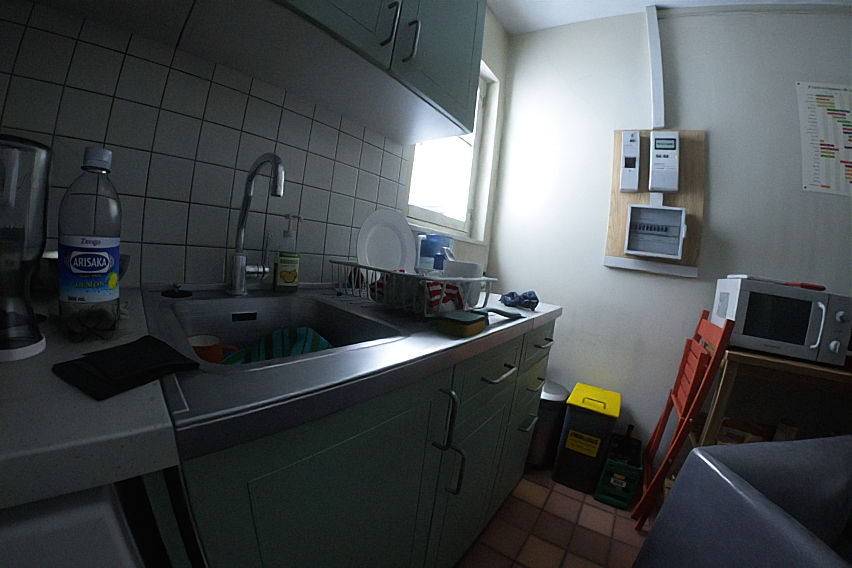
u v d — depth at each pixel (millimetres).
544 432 1364
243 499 224
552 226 1612
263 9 392
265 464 244
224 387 237
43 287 341
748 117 974
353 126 908
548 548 889
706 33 1031
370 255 832
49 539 86
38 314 241
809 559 171
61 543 92
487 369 642
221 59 529
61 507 102
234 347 536
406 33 612
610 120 1393
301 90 701
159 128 483
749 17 880
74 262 208
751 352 778
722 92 1034
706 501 374
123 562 122
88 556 103
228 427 197
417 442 456
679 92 1164
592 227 1480
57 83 300
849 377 512
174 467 221
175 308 479
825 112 737
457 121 843
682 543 385
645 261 1298
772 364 681
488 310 660
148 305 404
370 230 815
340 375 299
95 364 187
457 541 705
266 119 679
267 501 246
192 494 185
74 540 99
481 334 552
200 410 185
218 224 634
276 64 572
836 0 573
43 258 269
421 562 547
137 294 454
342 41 501
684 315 1206
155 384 199
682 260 1202
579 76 1474
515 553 871
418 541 517
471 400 600
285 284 724
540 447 1372
